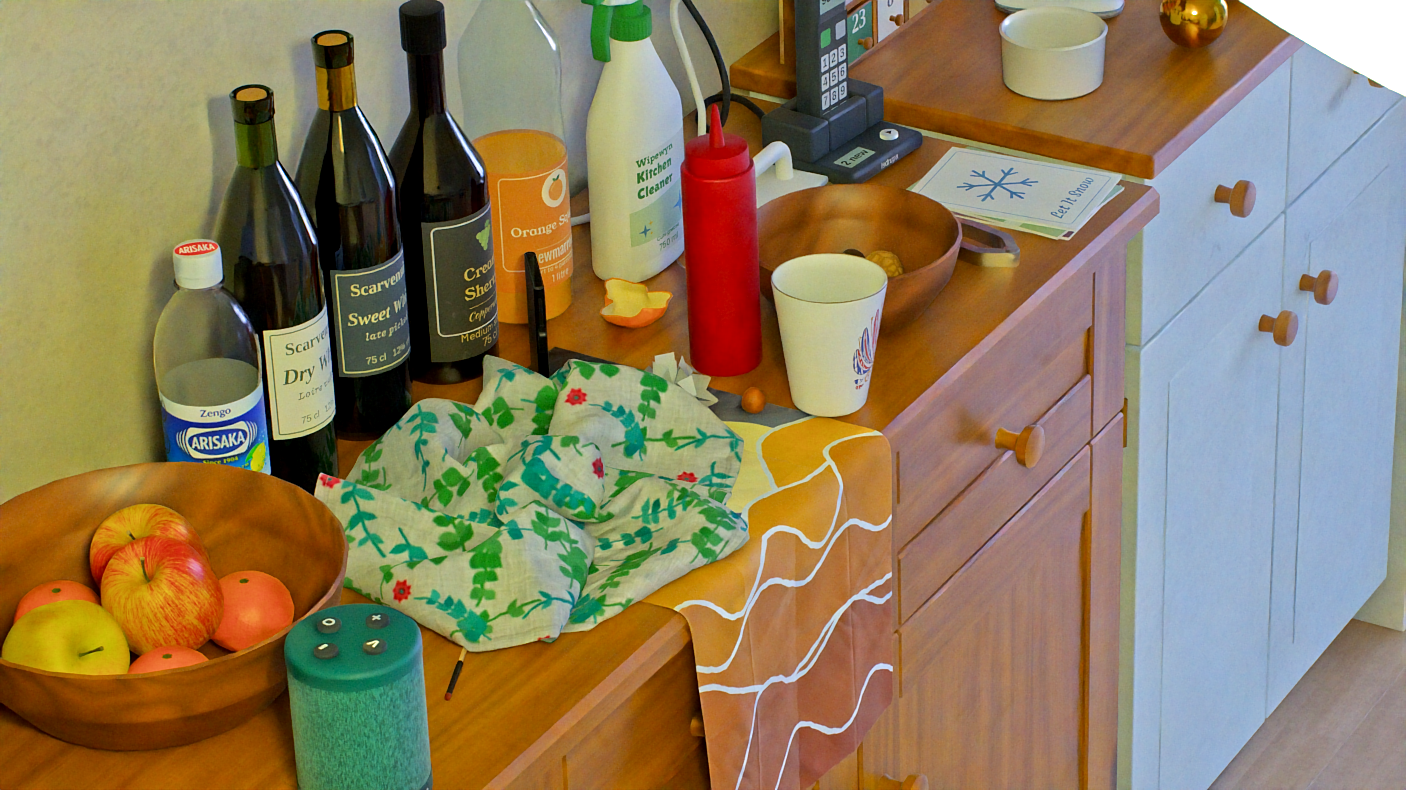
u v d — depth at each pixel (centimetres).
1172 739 365.2
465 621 267.1
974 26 352.6
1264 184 354.5
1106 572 337.1
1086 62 337.3
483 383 289.5
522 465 275.7
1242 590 372.4
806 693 286.9
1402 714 400.2
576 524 277.5
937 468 303.1
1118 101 338.0
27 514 268.4
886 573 293.9
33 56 265.4
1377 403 394.1
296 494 267.8
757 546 276.3
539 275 292.1
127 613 256.7
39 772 254.6
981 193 321.9
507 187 299.7
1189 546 358.0
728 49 346.9
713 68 345.4
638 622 268.1
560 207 302.5
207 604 258.7
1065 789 341.4
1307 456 379.6
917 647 307.3
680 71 340.5
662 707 273.1
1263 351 363.6
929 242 308.6
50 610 255.3
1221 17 344.2
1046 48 336.0
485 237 294.0
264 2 286.5
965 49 348.4
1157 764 363.7
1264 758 394.2
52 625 254.1
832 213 311.5
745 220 292.1
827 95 327.0
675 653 268.6
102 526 266.4
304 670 243.7
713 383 296.9
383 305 286.0
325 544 265.1
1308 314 371.2
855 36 344.5
